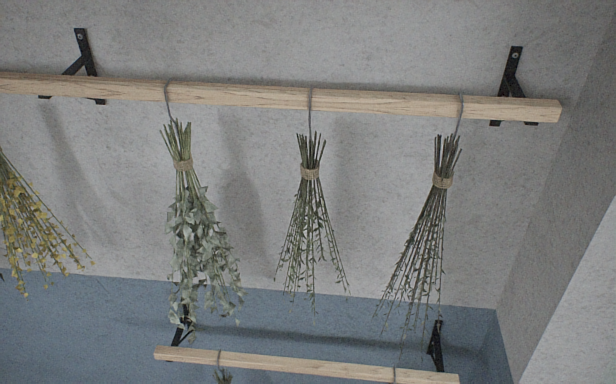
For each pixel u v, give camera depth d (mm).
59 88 660
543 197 840
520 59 710
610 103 648
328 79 761
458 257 970
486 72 727
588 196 688
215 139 855
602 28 672
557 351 831
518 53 698
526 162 817
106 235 1039
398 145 823
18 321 1280
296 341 1208
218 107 813
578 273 714
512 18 675
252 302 1131
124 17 734
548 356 842
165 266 1083
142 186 942
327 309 1117
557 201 785
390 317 1111
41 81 657
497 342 1028
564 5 658
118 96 658
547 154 803
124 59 777
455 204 888
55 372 1428
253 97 637
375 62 736
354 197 903
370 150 835
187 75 783
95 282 1144
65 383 1463
